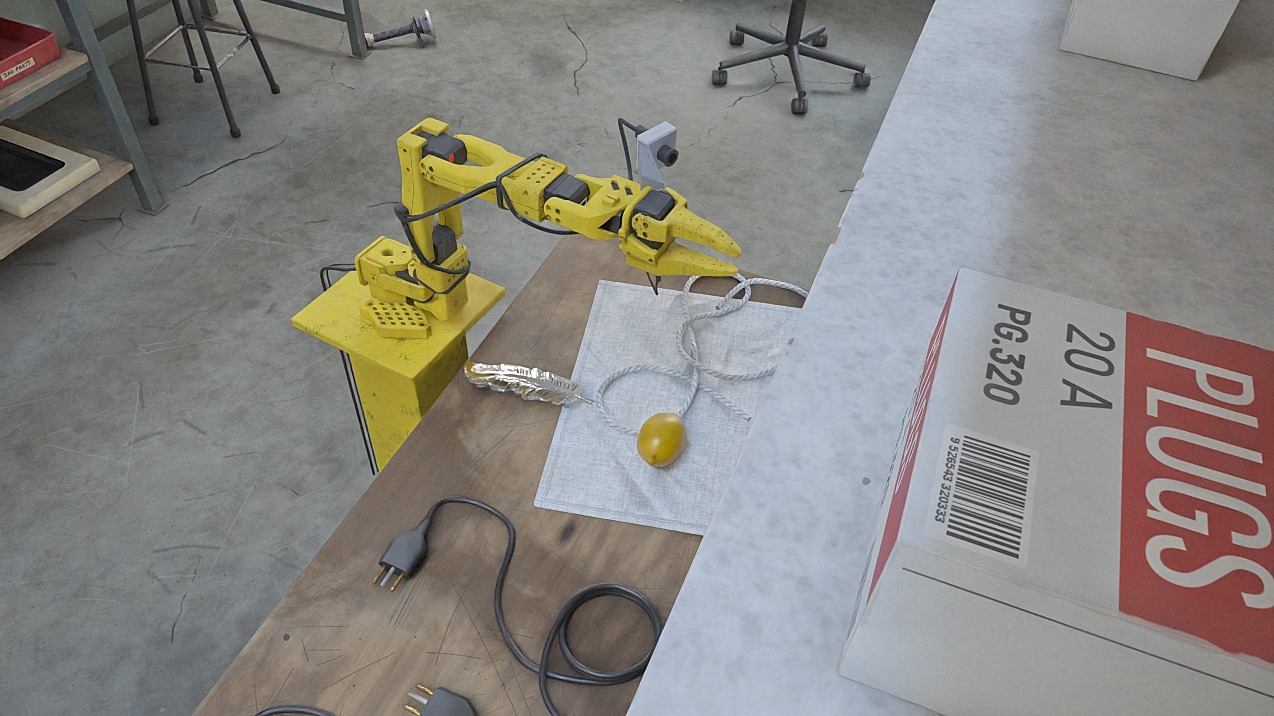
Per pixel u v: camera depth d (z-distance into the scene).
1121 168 0.414
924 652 0.217
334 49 3.290
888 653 0.223
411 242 0.901
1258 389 0.229
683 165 2.875
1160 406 0.224
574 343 1.057
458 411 0.978
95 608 1.748
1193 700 0.192
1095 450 0.213
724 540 0.267
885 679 0.232
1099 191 0.400
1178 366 0.234
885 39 3.533
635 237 0.772
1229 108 0.456
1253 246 0.377
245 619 1.745
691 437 0.965
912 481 0.205
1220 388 0.229
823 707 0.233
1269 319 0.346
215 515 1.904
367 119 2.979
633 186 0.799
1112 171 0.412
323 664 0.776
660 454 0.903
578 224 0.783
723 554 0.264
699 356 1.050
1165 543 0.196
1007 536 0.195
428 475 0.917
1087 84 0.467
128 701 1.627
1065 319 0.245
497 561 0.852
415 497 0.898
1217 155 0.425
